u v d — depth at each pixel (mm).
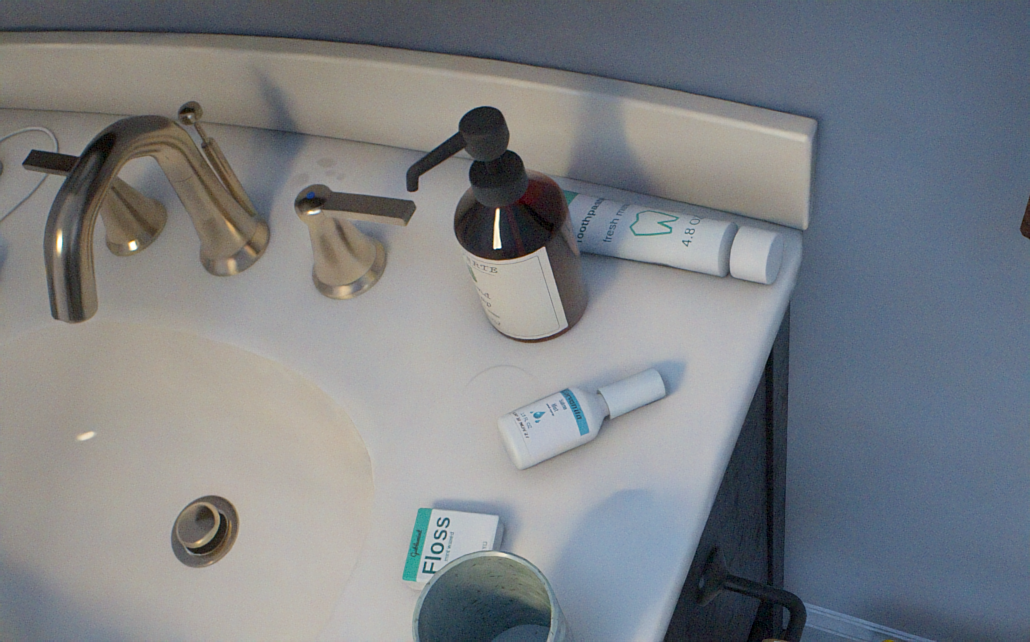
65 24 674
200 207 639
